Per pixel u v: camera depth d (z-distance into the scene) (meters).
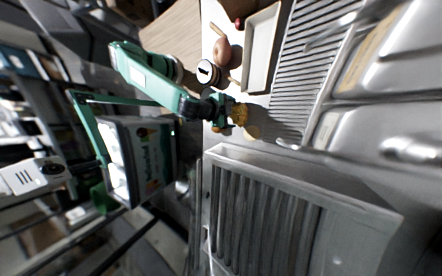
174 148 2.166
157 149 1.880
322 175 0.346
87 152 2.932
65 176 0.471
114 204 2.671
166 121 1.926
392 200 0.377
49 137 2.440
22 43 3.489
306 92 0.382
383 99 0.336
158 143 1.872
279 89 0.412
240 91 0.460
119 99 0.632
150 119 1.872
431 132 0.199
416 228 0.377
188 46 0.779
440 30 0.188
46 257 2.591
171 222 2.967
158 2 1.725
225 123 0.393
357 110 0.225
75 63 3.348
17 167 0.440
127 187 1.688
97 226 3.022
